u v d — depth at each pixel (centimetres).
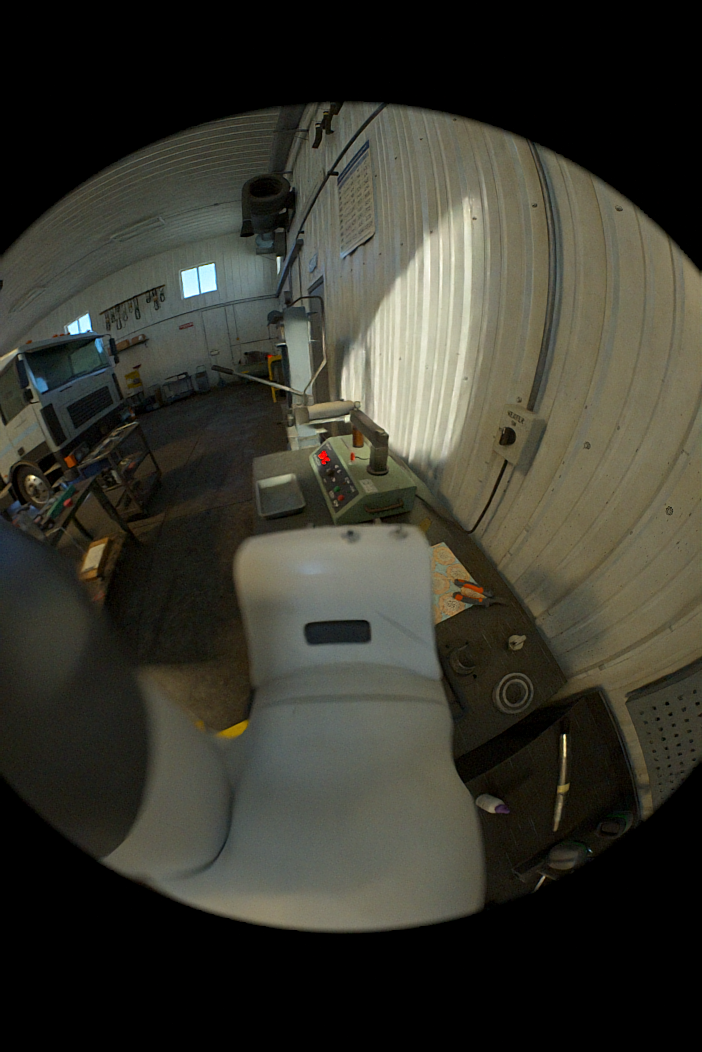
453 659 46.3
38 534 72.9
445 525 83.7
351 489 81.3
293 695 6.8
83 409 233.2
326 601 7.4
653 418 17.7
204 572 170.0
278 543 7.8
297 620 7.5
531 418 41.7
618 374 21.6
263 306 541.8
